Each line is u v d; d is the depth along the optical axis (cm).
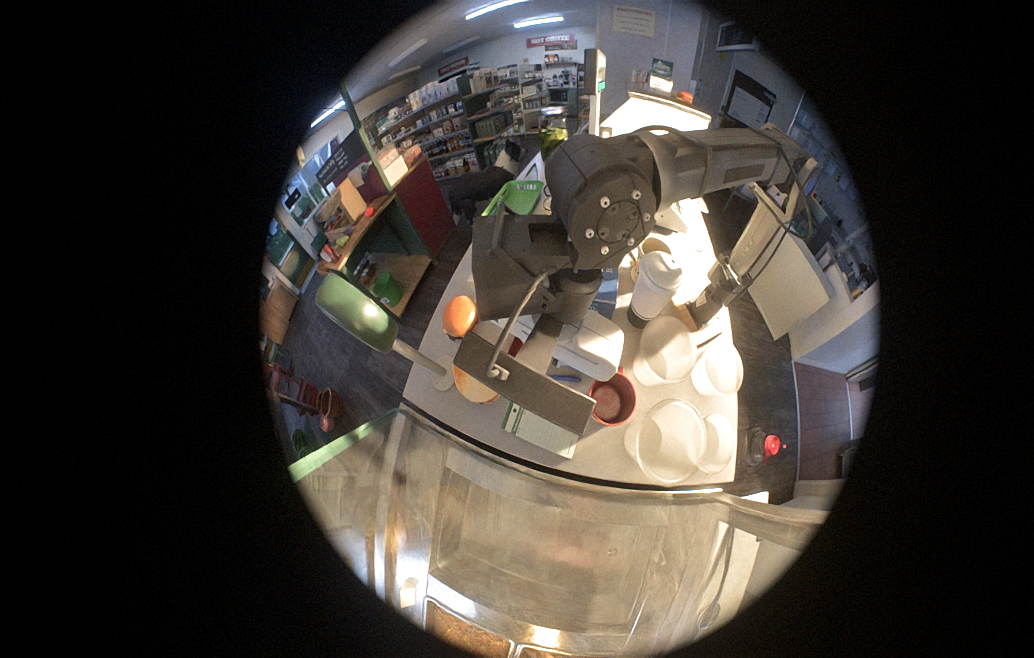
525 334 26.1
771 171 9.4
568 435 35.9
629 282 52.7
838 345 76.4
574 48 289.8
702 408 37.5
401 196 119.2
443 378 41.0
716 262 34.2
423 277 173.9
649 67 149.8
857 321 46.8
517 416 37.5
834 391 96.6
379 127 165.2
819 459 70.7
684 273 54.2
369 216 91.5
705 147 8.3
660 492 30.5
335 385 117.0
